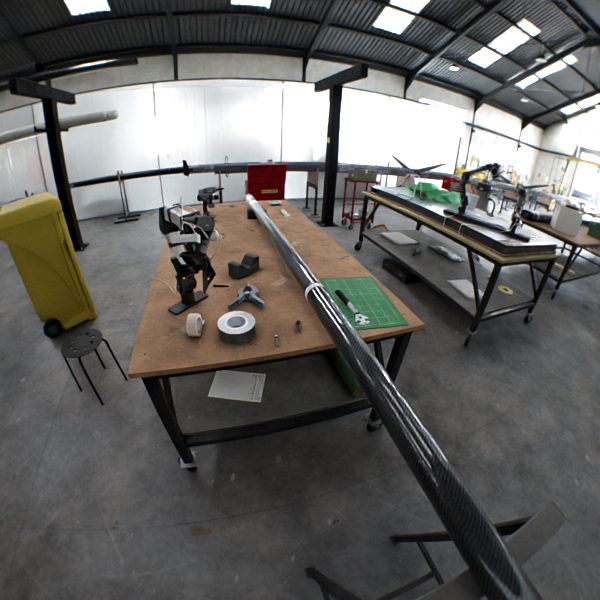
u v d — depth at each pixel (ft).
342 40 23.801
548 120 36.156
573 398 5.687
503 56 22.447
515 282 11.953
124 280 10.829
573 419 5.109
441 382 6.662
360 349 2.761
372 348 7.843
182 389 4.838
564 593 2.163
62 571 2.539
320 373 5.361
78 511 3.466
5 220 5.269
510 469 4.365
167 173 17.877
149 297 4.240
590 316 9.347
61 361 6.601
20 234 5.757
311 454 5.064
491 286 6.786
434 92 31.612
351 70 11.395
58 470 4.022
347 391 4.975
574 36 16.459
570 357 7.149
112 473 4.261
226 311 3.998
